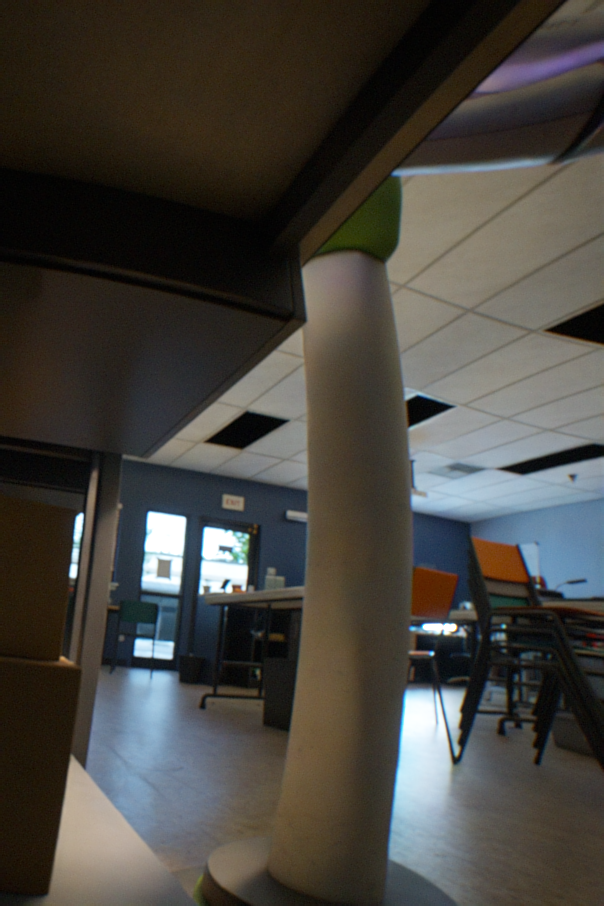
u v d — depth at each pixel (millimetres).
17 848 386
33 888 379
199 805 1328
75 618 1155
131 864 453
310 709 623
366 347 676
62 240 482
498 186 2178
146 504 7564
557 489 5906
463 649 7275
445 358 3714
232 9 302
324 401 706
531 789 1533
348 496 650
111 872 432
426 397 4386
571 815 1324
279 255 498
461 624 3261
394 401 659
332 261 725
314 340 739
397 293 3139
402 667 590
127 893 391
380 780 554
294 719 654
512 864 957
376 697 576
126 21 323
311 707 623
